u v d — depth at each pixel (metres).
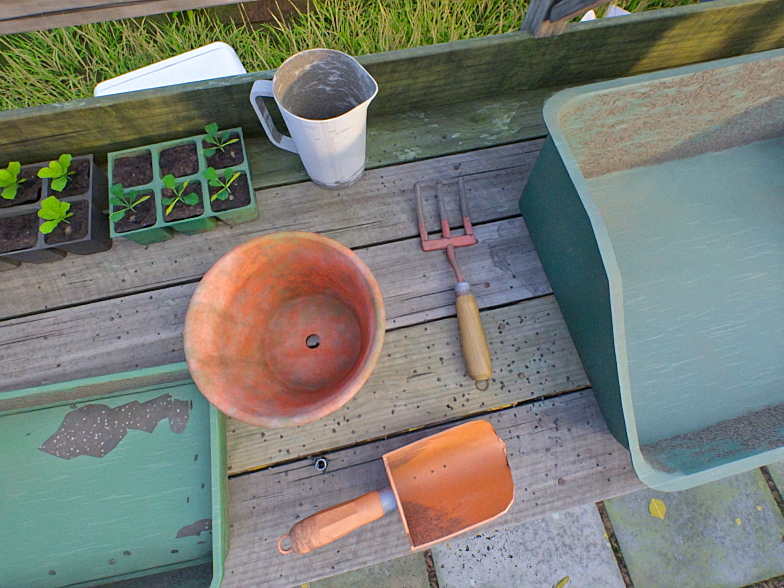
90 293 0.471
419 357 0.453
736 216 0.519
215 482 0.357
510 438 0.426
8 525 0.386
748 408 0.436
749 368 0.452
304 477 0.409
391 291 0.478
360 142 0.451
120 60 1.623
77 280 0.476
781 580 1.093
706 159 0.548
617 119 0.424
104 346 0.449
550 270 0.465
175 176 0.475
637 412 0.433
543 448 0.423
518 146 0.555
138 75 0.979
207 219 0.468
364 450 0.419
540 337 0.464
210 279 0.324
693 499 1.154
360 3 1.792
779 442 0.372
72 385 0.382
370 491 0.406
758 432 0.394
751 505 1.151
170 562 0.378
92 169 0.471
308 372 0.434
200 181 0.469
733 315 0.473
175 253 0.490
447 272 0.488
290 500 0.402
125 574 0.375
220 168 0.480
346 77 0.435
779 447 0.367
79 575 0.373
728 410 0.436
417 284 0.482
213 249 0.493
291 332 0.449
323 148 0.423
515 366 0.452
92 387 0.395
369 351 0.317
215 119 0.500
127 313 0.463
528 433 0.428
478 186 0.531
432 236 0.504
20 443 0.410
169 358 0.446
